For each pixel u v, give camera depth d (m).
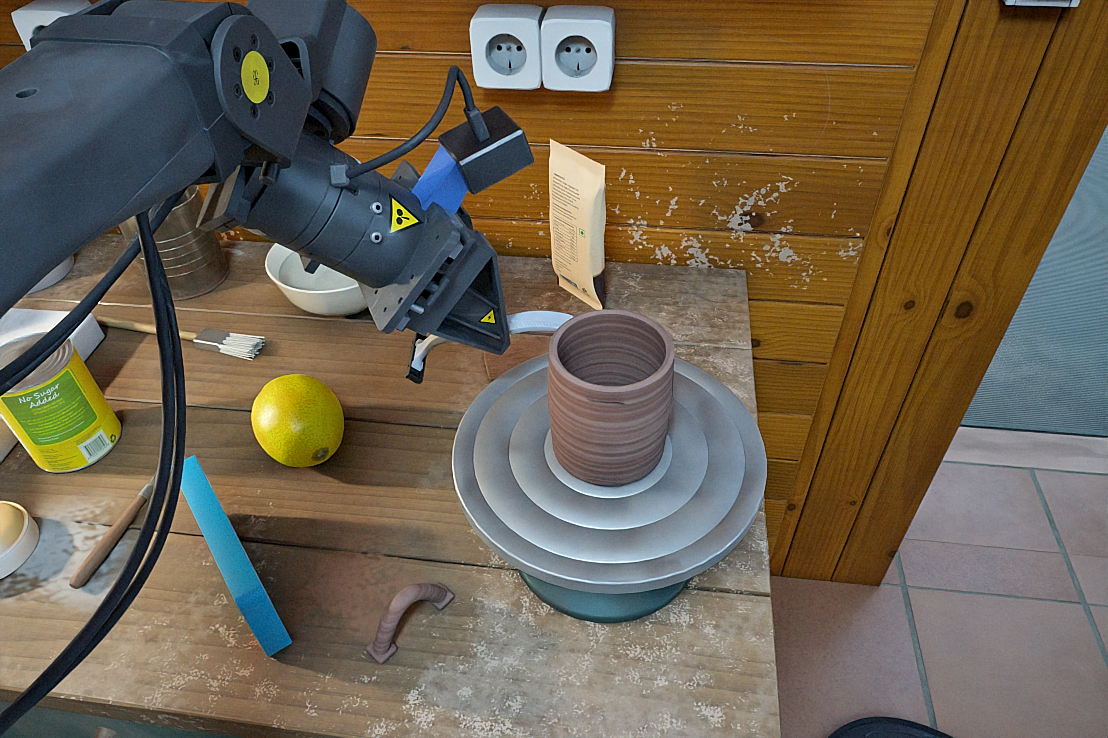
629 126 0.786
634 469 0.500
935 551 1.521
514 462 0.530
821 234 0.841
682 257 0.886
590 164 0.715
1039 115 0.828
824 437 1.210
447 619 0.568
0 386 0.323
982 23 0.774
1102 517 1.569
